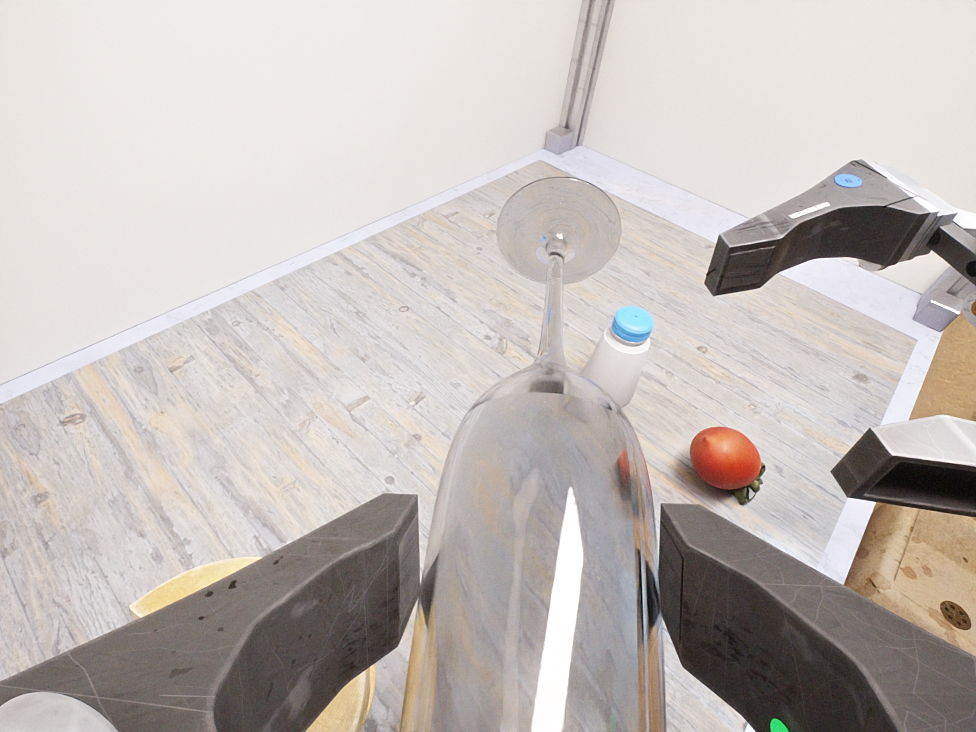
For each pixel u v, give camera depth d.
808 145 0.734
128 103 0.448
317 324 0.590
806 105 0.712
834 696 0.066
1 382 0.497
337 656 0.090
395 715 0.338
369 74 0.608
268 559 0.089
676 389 0.563
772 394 0.569
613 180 0.902
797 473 0.498
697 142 0.841
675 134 0.860
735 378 0.582
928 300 0.672
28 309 0.479
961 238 0.185
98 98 0.430
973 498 0.138
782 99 0.728
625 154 0.942
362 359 0.558
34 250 0.457
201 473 0.449
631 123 0.904
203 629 0.070
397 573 0.102
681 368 0.587
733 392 0.567
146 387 0.509
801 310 0.681
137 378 0.516
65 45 0.397
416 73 0.657
